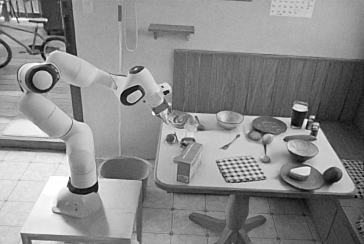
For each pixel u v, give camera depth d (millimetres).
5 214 2384
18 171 2780
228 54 2530
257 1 2380
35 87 1290
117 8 2411
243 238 2114
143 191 2500
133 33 2495
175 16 2434
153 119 2833
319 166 1760
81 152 1419
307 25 2455
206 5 2396
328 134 2630
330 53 2552
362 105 2683
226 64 2582
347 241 1906
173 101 2733
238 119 2058
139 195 1793
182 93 2699
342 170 1741
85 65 1435
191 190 1582
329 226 2138
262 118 2125
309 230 2411
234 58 2559
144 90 1593
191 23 2457
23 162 2882
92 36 2508
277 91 2684
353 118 2791
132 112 2804
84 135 1501
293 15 2416
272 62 2571
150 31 2351
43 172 2787
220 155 1796
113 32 2492
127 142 2943
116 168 2625
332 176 1595
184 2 2388
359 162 2281
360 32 2475
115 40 2521
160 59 2587
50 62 1368
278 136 1986
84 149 1427
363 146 2512
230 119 2082
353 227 1826
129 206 1702
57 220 1600
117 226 1589
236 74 2619
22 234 1533
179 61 2574
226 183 1608
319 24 2451
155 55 2572
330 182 1627
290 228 2418
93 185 1605
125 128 2877
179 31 2348
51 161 2914
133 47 2545
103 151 2989
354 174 2172
